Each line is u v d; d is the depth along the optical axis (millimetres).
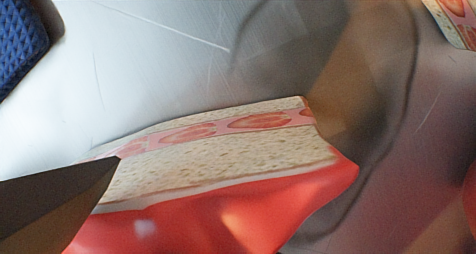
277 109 114
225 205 68
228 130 99
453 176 138
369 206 143
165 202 67
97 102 125
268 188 67
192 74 121
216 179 72
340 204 142
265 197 66
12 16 100
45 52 115
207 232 71
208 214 70
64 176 51
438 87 122
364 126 128
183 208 68
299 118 101
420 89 123
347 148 132
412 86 123
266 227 69
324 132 129
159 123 125
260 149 82
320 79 121
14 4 99
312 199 67
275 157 76
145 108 126
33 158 134
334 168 64
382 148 132
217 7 113
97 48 117
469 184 119
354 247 151
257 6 112
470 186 118
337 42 117
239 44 117
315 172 66
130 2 111
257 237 70
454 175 138
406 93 123
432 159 134
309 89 123
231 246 72
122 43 117
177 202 67
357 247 151
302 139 85
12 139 131
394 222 146
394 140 131
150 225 66
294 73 121
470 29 91
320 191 65
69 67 119
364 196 141
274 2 112
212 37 116
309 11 112
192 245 69
